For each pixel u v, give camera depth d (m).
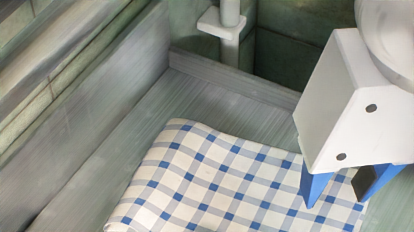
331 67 0.419
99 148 0.899
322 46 1.184
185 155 0.868
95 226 0.832
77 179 0.872
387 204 0.840
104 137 0.906
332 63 0.417
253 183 0.855
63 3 0.288
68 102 0.808
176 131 0.887
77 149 0.862
